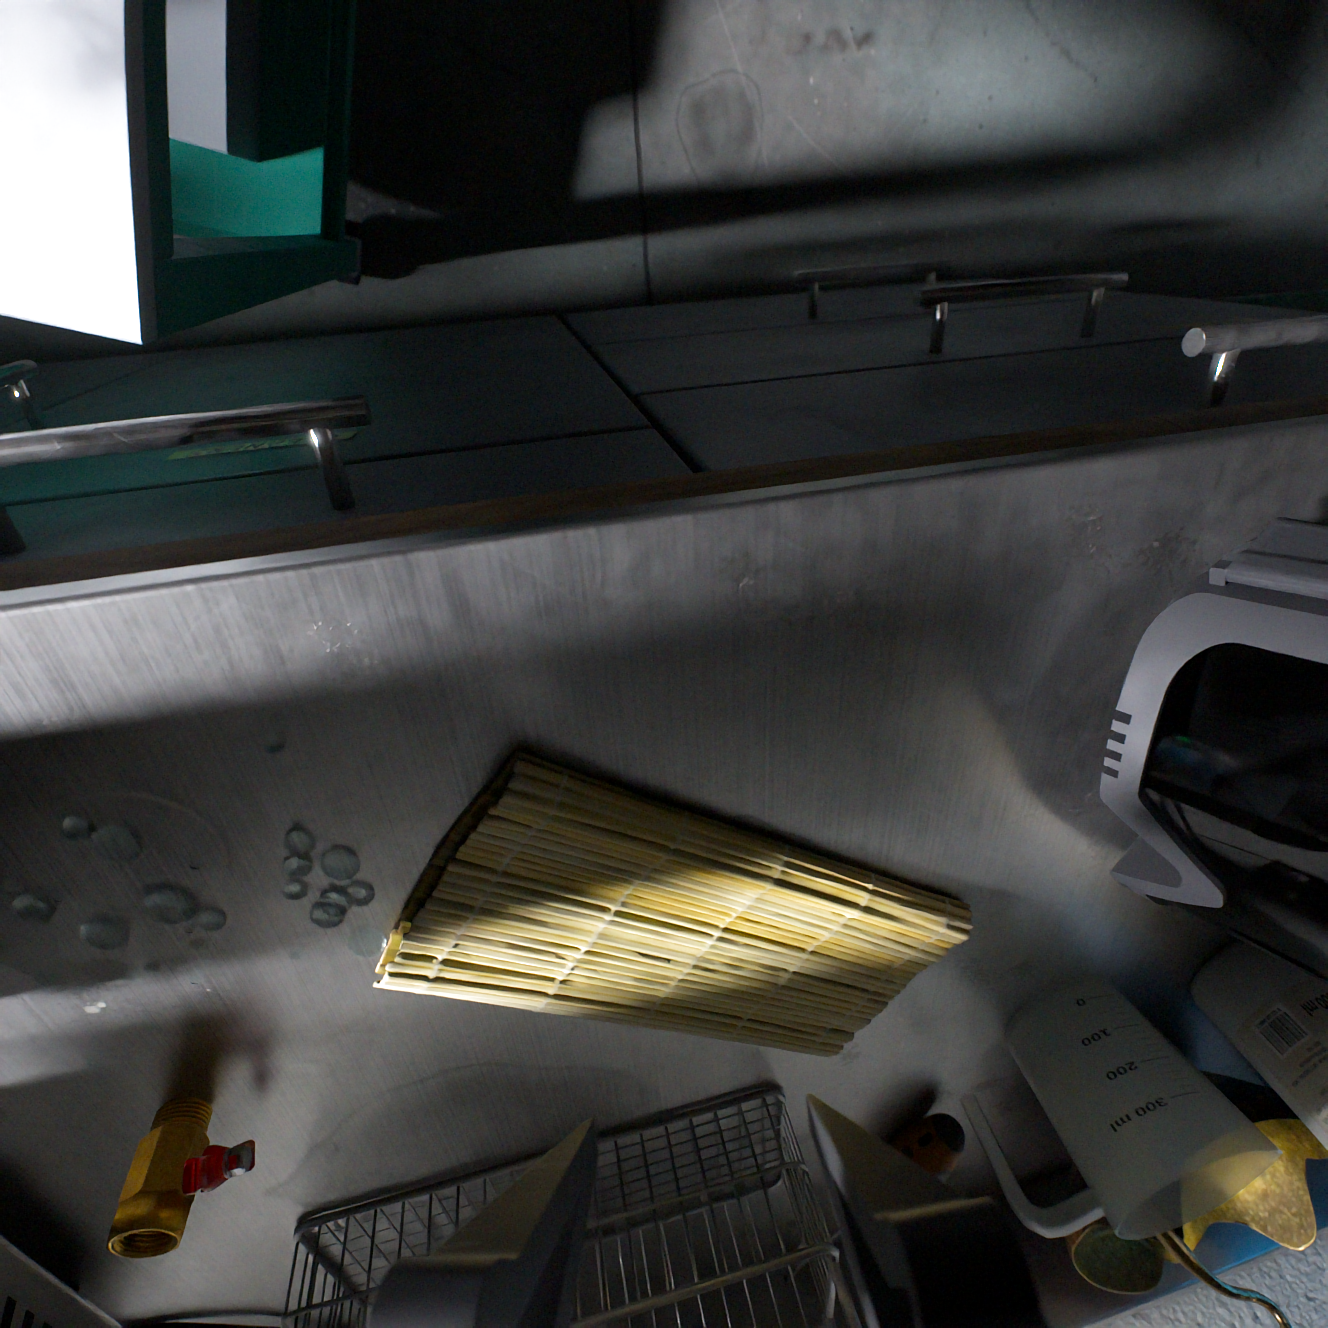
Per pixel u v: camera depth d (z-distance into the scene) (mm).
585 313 891
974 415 369
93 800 221
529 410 440
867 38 904
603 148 904
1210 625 248
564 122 882
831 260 1030
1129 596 271
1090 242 1097
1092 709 299
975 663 271
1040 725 297
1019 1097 482
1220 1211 523
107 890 238
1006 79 960
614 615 227
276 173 678
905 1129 461
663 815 266
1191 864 265
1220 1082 454
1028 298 760
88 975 255
